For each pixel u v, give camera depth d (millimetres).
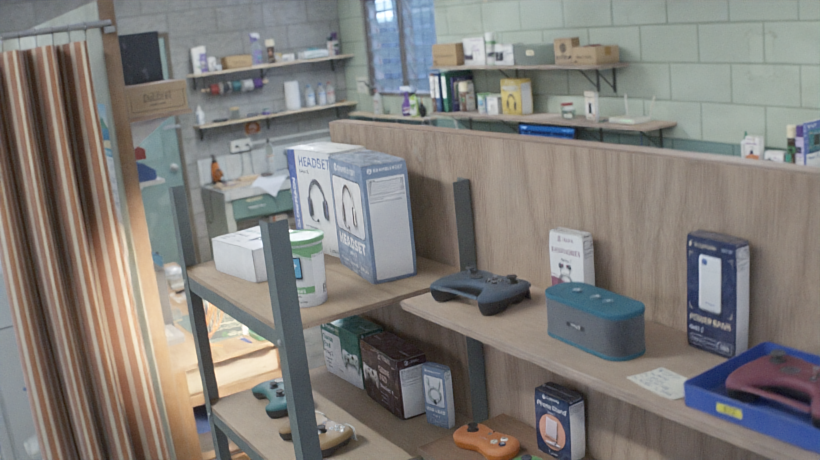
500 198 1519
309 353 5303
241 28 6792
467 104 5700
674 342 1179
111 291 2800
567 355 1175
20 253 2589
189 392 3152
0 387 3497
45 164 2689
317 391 1953
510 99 5323
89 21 2749
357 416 1808
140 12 6319
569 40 4801
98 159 2638
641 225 1247
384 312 1979
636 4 4512
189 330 3430
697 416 960
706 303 1115
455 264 1687
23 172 2570
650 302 1264
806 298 1030
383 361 1786
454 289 1436
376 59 7023
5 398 3515
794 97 3832
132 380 2874
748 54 3992
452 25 5933
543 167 1404
